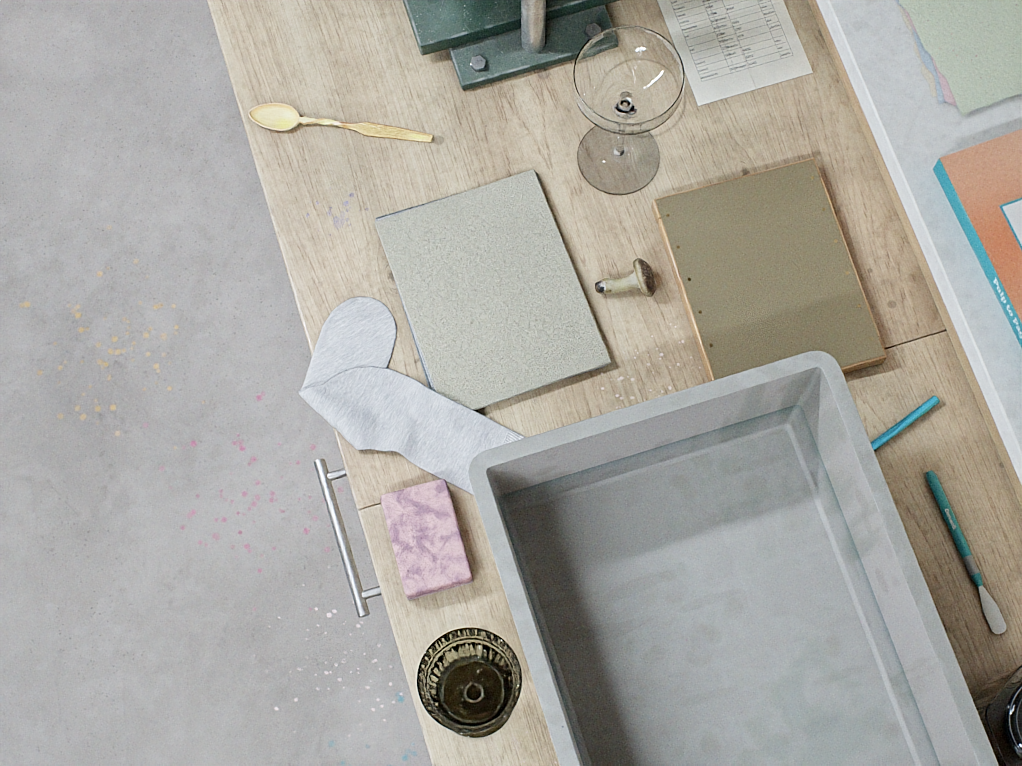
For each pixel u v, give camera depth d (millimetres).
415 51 1627
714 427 1436
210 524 2360
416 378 1524
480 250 1550
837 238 1543
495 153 1593
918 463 1497
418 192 1581
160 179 2527
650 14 1639
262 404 2415
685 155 1591
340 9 1642
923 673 1333
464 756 1419
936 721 1334
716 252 1539
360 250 1563
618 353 1530
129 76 2581
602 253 1561
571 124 1602
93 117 2559
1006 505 1484
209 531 2357
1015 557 1470
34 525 2361
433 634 1451
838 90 1612
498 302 1534
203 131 2551
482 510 1332
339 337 1534
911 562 1317
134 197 2518
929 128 982
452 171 1587
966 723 1278
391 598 1461
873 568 1381
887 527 1326
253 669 2297
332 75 1620
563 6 1605
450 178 1585
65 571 2341
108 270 2480
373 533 1479
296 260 1560
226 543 2352
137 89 2574
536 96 1612
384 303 1546
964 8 1002
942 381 1520
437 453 1499
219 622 2317
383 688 2288
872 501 1339
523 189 1568
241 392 2421
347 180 1585
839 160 1589
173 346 2443
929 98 988
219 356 2438
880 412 1512
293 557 2345
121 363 2435
